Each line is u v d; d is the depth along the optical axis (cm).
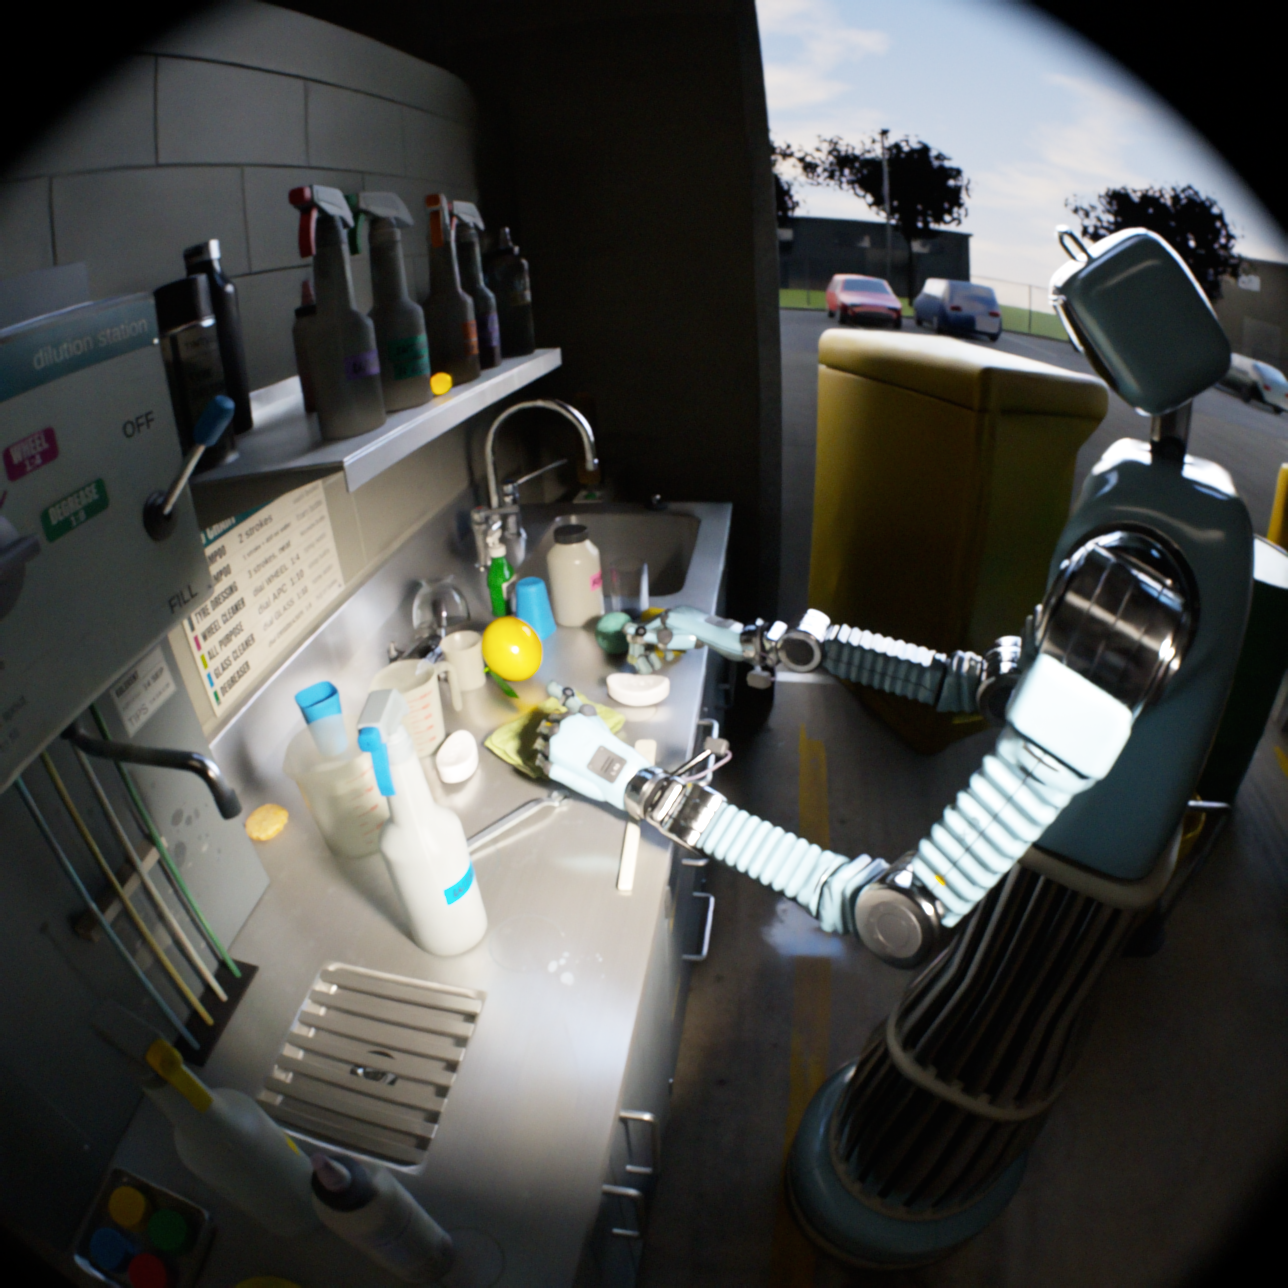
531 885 84.9
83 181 51.8
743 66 151.3
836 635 96.9
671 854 90.8
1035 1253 101.0
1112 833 54.5
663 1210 125.7
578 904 82.1
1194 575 40.9
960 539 197.1
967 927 74.8
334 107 95.8
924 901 57.2
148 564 50.0
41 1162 41.9
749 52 147.8
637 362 221.7
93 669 45.0
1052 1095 75.6
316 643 121.7
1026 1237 104.9
